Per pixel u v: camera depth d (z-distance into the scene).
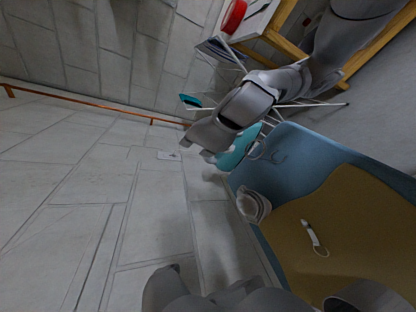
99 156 0.592
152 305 0.117
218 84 1.261
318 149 0.294
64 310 0.246
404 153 0.719
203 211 0.528
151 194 0.516
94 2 0.777
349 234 0.227
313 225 0.274
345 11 0.134
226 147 0.245
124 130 0.847
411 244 0.176
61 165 0.496
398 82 0.786
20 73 0.936
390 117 0.786
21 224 0.324
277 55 1.175
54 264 0.288
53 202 0.385
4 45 0.830
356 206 0.226
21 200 0.364
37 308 0.238
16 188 0.384
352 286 0.184
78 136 0.657
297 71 0.199
